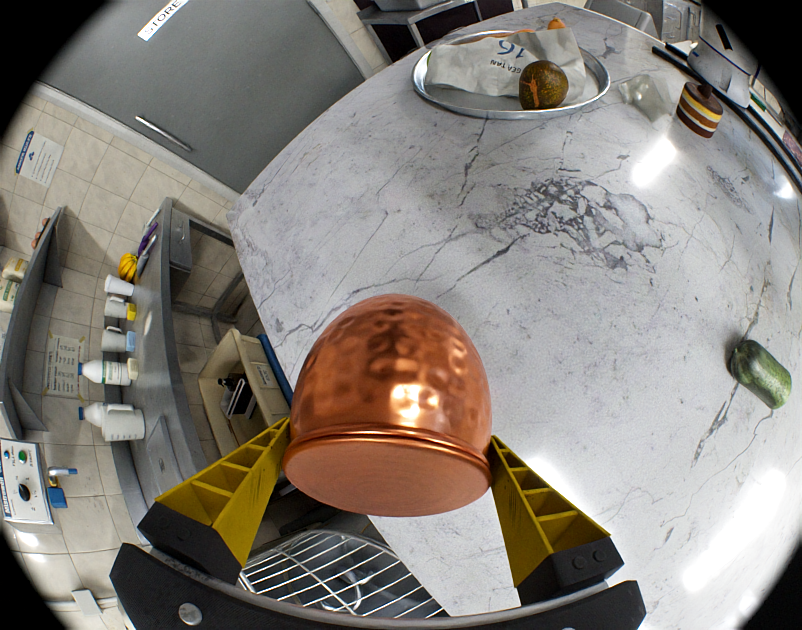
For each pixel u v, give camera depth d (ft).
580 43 0.917
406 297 0.438
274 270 1.420
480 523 0.840
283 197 1.528
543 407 0.841
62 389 1.513
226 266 4.888
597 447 0.742
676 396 0.644
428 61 1.122
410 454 0.252
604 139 0.850
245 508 0.223
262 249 1.504
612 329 0.785
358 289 1.182
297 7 1.617
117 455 1.909
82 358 2.023
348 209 1.289
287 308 1.329
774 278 0.398
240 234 1.649
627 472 0.675
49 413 1.177
